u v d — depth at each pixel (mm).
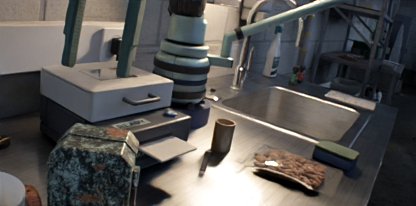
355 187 683
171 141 622
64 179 372
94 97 551
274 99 1463
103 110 574
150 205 523
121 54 385
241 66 1269
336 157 763
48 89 634
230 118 978
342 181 702
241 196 591
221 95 1184
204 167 658
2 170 531
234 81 1284
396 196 2641
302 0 2085
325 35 2779
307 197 619
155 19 1055
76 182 374
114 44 843
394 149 3749
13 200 398
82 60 806
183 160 687
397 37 7879
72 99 587
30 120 737
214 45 1385
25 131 682
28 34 668
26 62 683
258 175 676
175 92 830
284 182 663
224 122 774
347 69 3792
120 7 924
